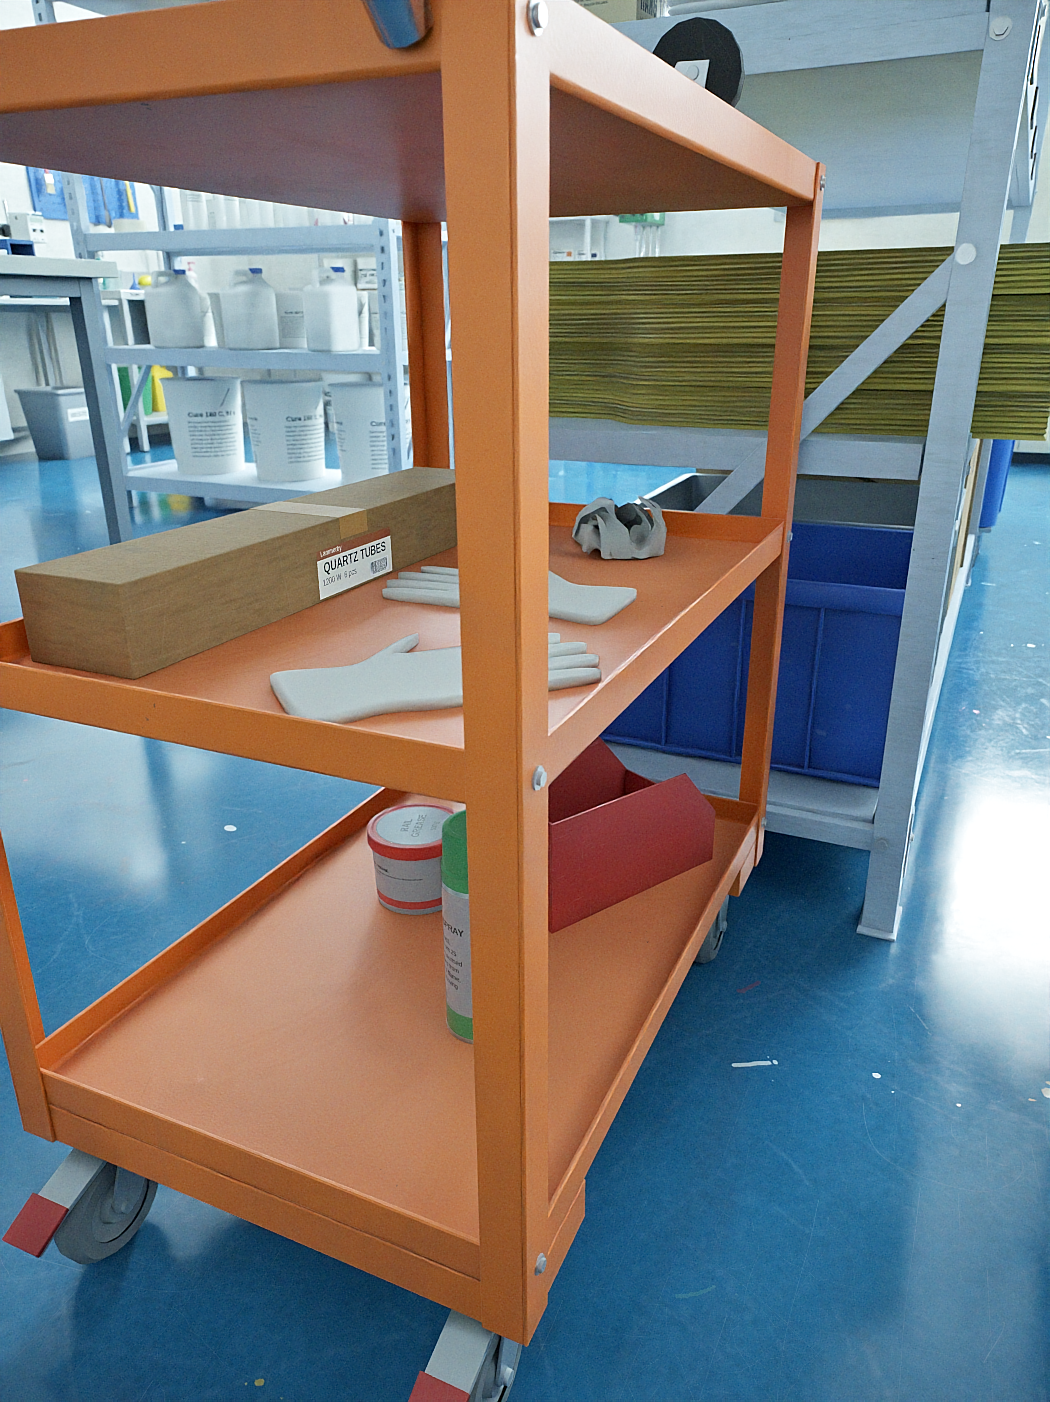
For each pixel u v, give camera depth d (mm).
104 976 1246
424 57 421
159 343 3851
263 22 444
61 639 731
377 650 776
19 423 5726
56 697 652
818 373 1234
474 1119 795
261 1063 856
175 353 3840
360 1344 806
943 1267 868
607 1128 784
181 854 1522
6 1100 1055
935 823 1603
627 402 1353
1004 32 961
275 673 706
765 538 1014
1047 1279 859
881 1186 946
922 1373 785
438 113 512
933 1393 771
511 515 470
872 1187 945
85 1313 834
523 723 509
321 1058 861
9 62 505
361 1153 765
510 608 487
